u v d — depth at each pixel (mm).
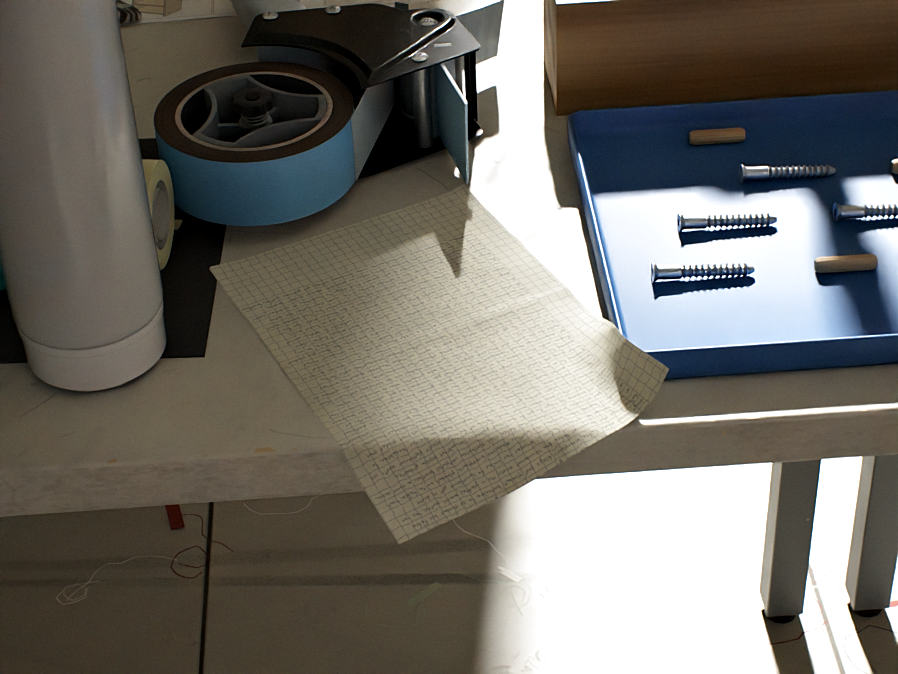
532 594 1763
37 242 765
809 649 1692
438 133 983
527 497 1875
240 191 897
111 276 783
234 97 924
